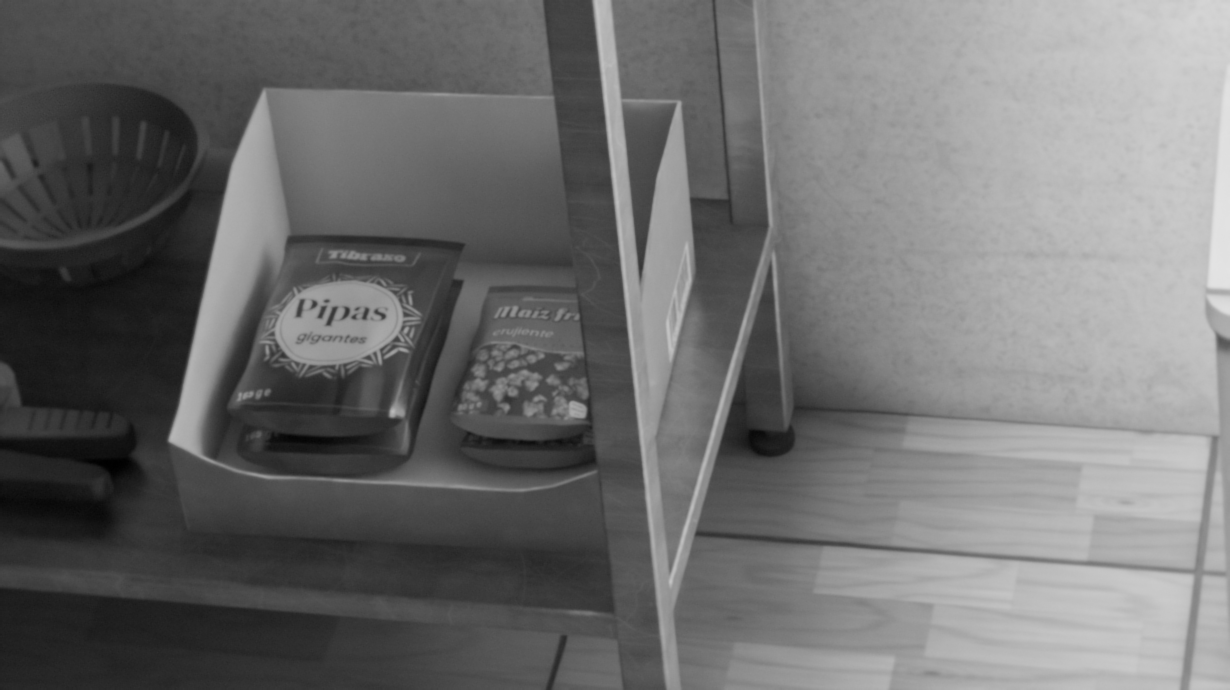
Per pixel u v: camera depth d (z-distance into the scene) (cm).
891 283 269.4
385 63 266.0
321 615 265.8
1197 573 261.6
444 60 264.6
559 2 200.4
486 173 254.9
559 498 232.8
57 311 260.4
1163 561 262.5
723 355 250.1
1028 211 262.4
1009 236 264.3
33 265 254.5
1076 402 273.1
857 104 259.4
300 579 236.0
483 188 255.8
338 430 239.3
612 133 206.1
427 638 263.0
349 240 254.0
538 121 251.2
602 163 207.1
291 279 250.1
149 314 259.2
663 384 246.4
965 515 268.2
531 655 260.7
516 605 232.3
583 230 210.6
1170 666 254.2
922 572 263.8
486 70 264.4
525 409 238.7
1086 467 271.2
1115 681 253.5
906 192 263.6
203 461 236.2
